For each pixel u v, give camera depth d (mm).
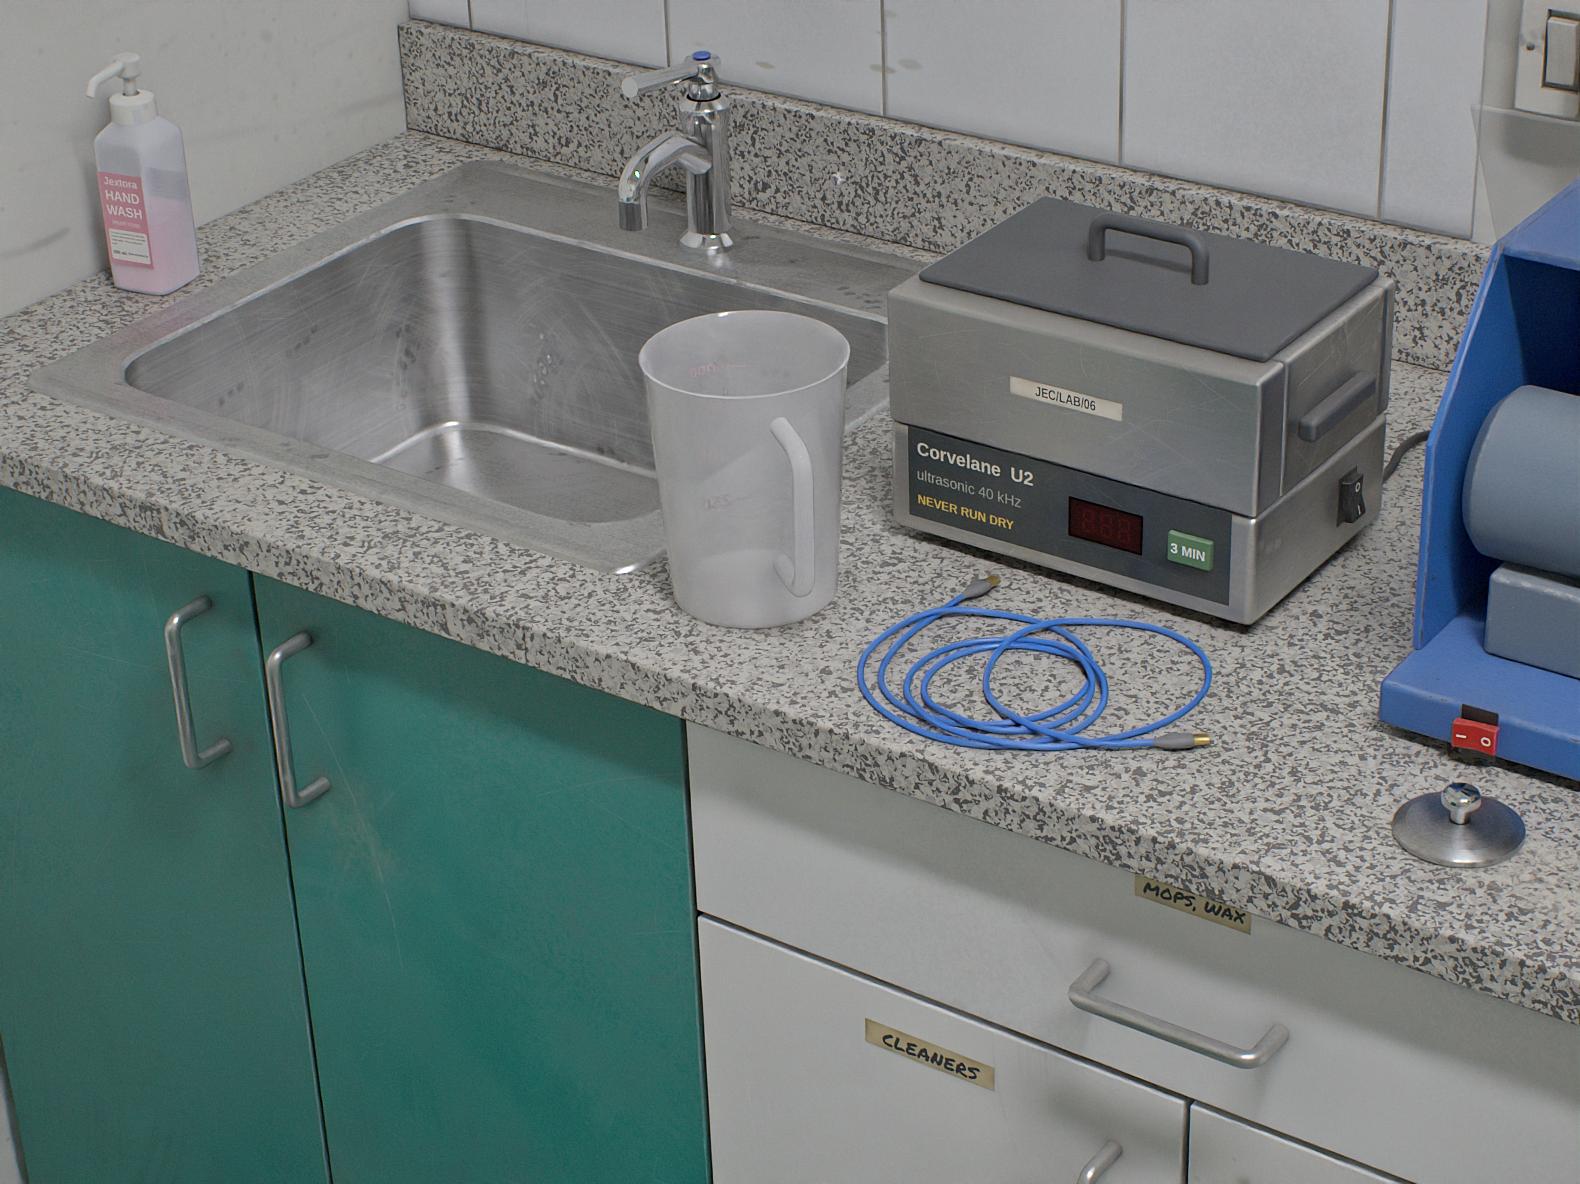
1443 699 1706
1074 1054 1803
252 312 2331
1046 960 1778
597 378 2433
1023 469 1880
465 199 2480
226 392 2325
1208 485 1805
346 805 2097
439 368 2500
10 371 2230
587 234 2408
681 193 2481
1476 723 1692
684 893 1934
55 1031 2430
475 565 1952
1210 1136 1760
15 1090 2502
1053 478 1869
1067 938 1761
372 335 2441
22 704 2271
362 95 2579
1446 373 2144
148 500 2050
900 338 1894
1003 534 1910
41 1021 2436
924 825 1790
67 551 2162
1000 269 1891
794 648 1848
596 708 1912
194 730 2112
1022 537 1902
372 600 1958
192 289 2348
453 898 2071
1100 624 1856
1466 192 2096
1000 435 1880
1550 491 1677
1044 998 1791
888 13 2312
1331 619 1855
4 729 2298
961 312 1859
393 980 2147
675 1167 2051
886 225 2374
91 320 2304
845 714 1780
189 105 2422
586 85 2493
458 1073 2147
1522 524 1691
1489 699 1702
